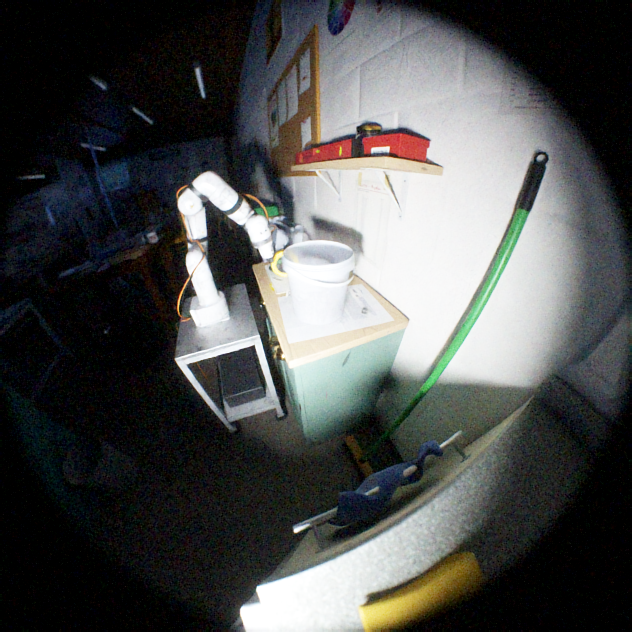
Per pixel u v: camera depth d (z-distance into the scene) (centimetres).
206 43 115.6
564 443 18.8
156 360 148.7
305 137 90.7
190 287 197.4
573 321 20.8
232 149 502.8
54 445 52.8
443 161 36.1
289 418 114.9
